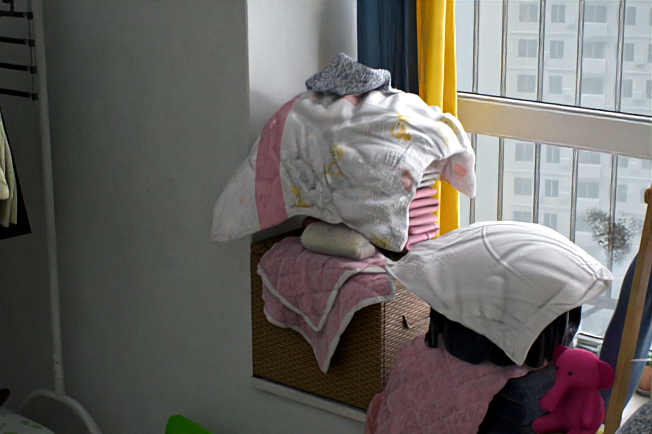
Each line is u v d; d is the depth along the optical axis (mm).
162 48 3120
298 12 3059
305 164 2849
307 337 2987
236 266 3109
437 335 2793
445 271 2737
